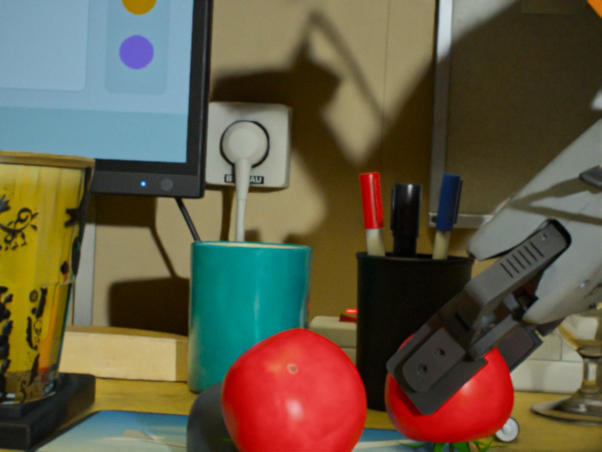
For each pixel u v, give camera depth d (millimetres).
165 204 1088
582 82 1045
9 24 900
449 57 1050
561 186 515
